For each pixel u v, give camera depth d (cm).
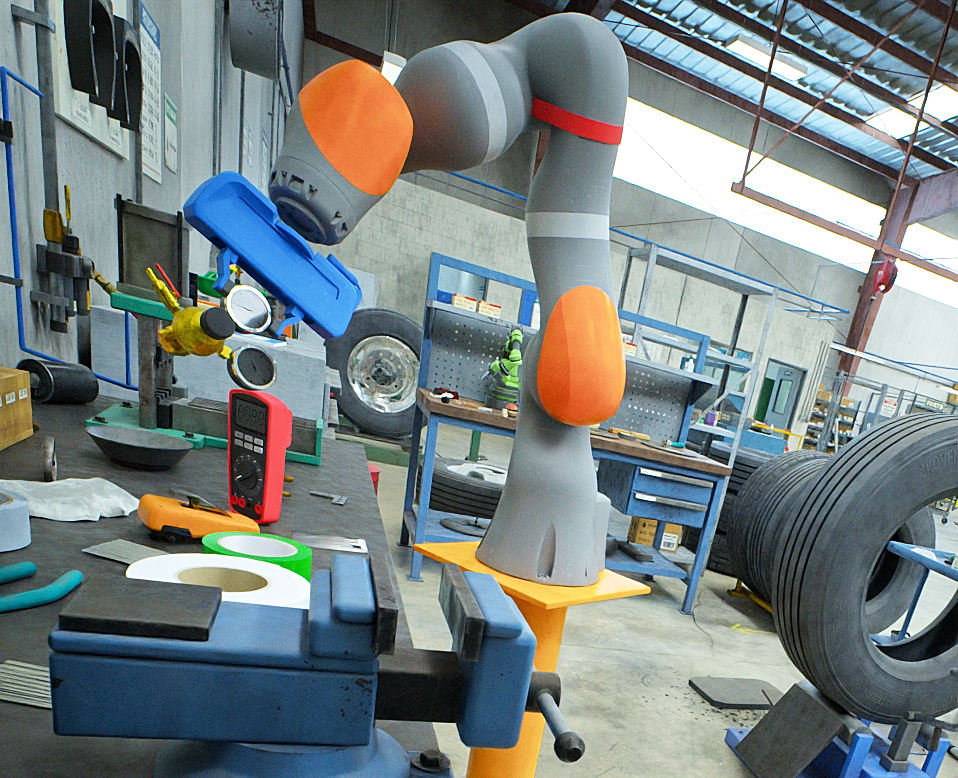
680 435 473.4
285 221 97.6
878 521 222.7
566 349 125.7
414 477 427.5
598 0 1327.8
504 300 1298.1
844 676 244.2
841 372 1721.7
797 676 398.0
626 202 1780.1
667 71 1655.0
